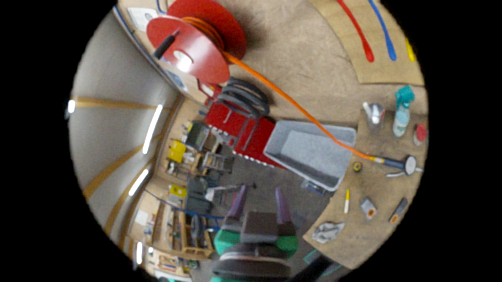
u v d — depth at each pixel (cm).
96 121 38.1
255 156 119.3
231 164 316.8
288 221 9.8
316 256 31.9
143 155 247.1
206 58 26.5
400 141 11.2
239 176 251.4
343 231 15.5
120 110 91.3
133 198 168.7
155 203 232.2
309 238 23.8
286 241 6.0
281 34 26.3
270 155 98.4
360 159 26.4
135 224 90.8
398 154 10.9
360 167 23.3
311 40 22.9
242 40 27.3
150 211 183.8
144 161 265.5
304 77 41.2
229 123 107.2
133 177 180.6
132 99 117.2
